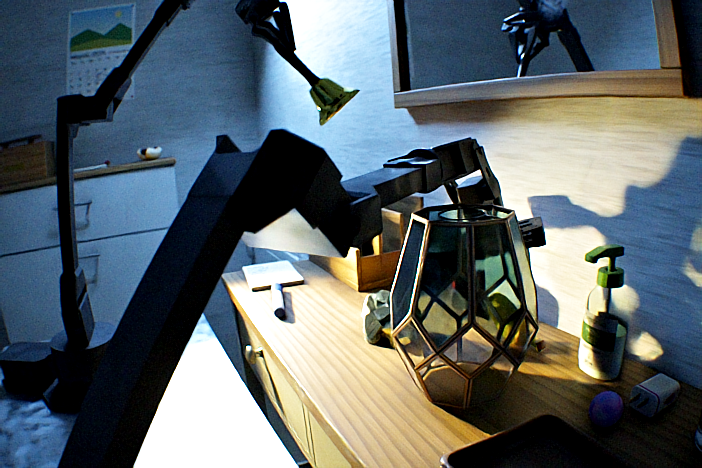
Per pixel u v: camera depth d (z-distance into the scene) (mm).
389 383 527
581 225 569
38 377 622
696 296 414
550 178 608
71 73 1596
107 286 1592
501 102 669
